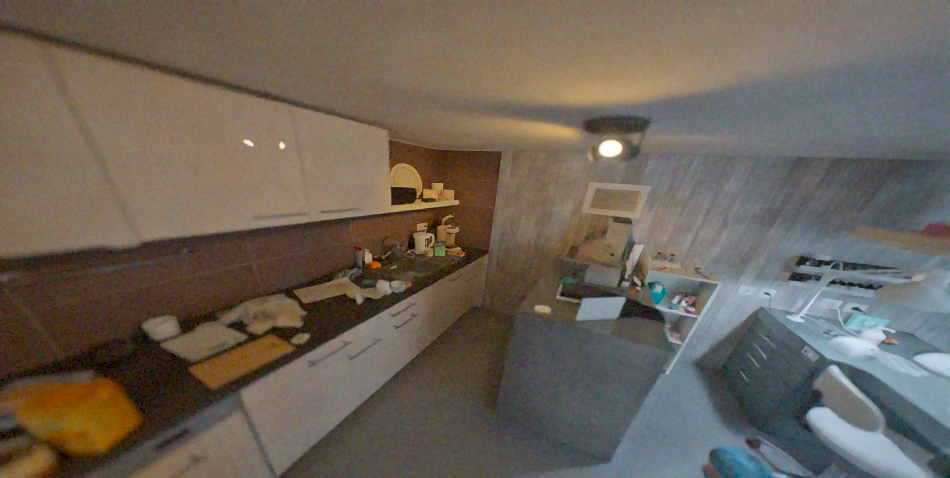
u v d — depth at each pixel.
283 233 1.415
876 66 0.464
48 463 0.567
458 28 0.431
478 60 0.544
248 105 0.872
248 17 0.440
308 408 1.147
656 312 1.304
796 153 1.400
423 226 2.528
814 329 1.543
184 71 0.733
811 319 1.670
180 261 1.086
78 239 0.656
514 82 0.652
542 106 0.843
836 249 1.578
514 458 1.329
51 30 0.535
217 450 0.857
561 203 2.128
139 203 0.726
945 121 0.731
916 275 1.085
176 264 1.078
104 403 0.624
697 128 0.997
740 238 1.744
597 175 1.951
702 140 1.219
